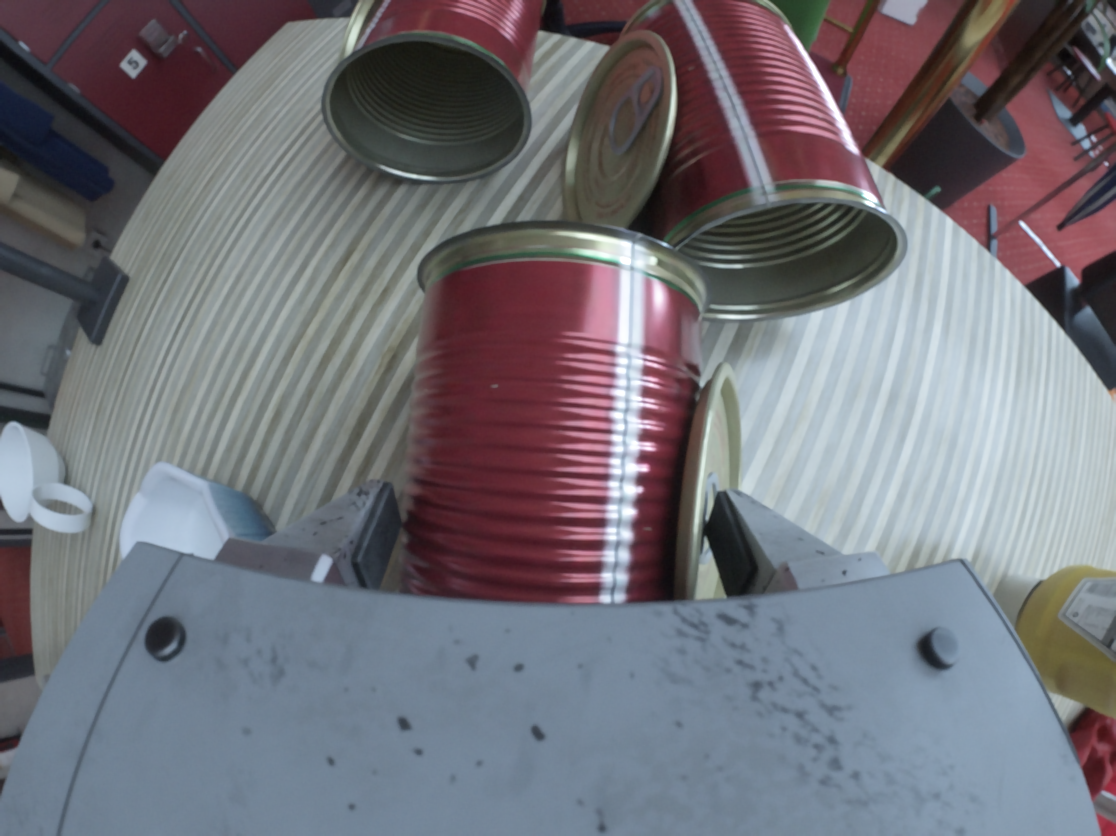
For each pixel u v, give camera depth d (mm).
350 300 189
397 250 190
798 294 159
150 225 220
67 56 305
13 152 388
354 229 194
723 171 99
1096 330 502
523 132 158
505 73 125
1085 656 61
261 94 226
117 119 583
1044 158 992
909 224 170
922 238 169
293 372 187
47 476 168
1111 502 129
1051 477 142
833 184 87
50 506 201
